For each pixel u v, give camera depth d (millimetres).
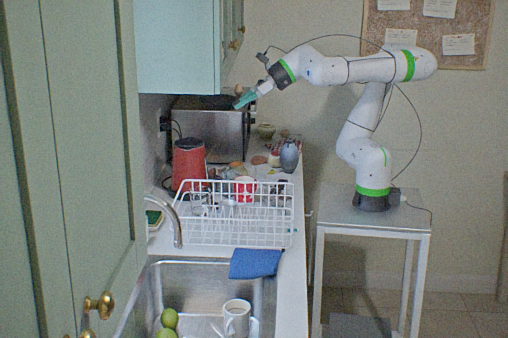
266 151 2948
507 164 3184
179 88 2055
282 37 3026
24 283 568
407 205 2464
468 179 3227
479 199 3263
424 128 3144
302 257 2005
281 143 3005
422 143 3173
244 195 2348
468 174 3217
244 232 2005
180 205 2370
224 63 2185
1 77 510
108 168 824
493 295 3429
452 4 2904
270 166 2749
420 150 3187
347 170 3253
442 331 3119
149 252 2028
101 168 793
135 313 1764
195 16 1967
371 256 3426
